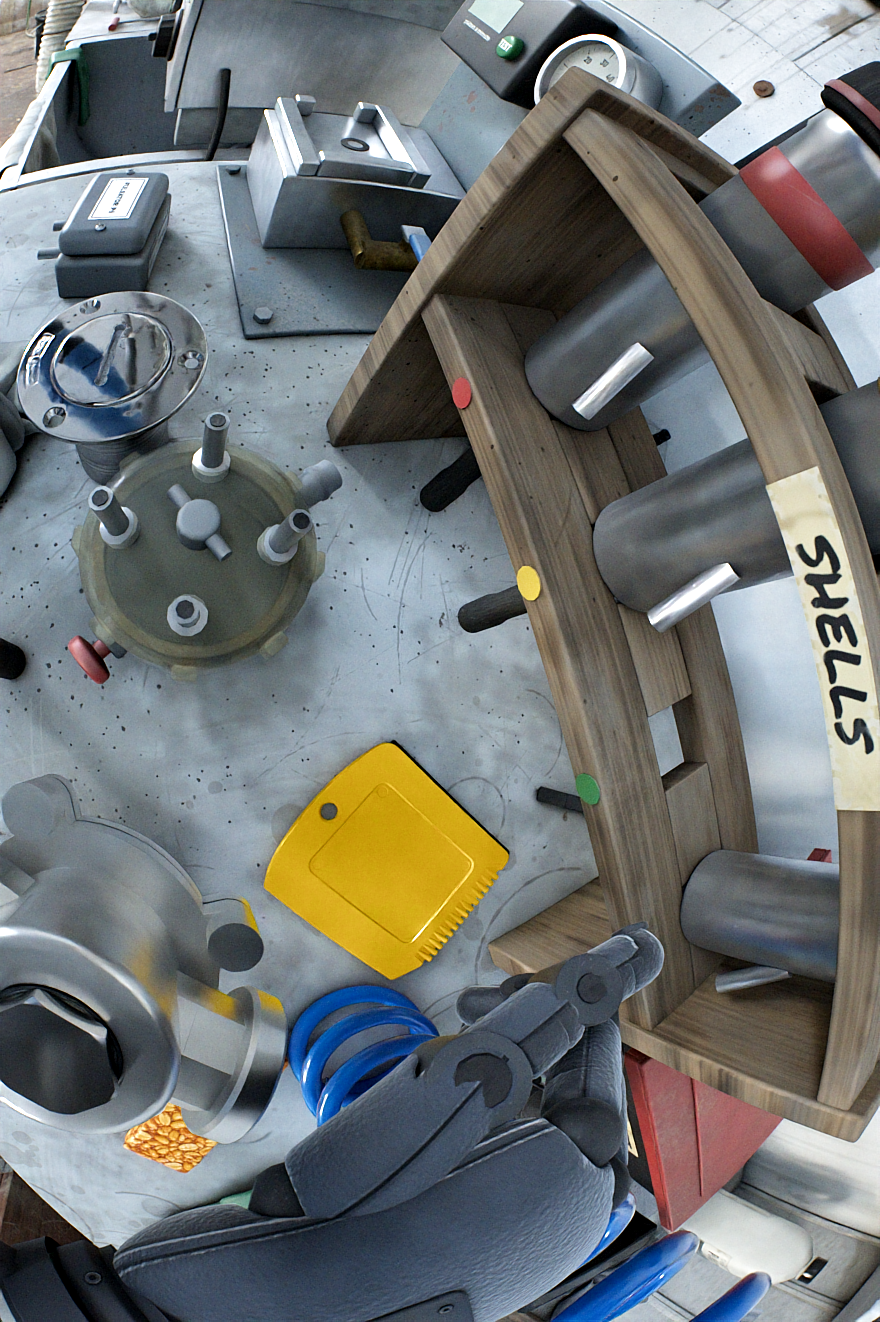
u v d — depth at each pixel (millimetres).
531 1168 61
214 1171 189
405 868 270
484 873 289
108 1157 163
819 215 67
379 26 238
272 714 255
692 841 187
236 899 163
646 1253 61
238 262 263
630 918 169
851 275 78
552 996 98
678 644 194
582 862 326
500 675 315
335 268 294
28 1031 69
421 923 269
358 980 253
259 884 240
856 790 87
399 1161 61
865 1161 246
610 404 163
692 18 136
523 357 179
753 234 84
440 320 168
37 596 207
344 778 261
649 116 81
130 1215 152
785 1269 168
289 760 255
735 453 123
